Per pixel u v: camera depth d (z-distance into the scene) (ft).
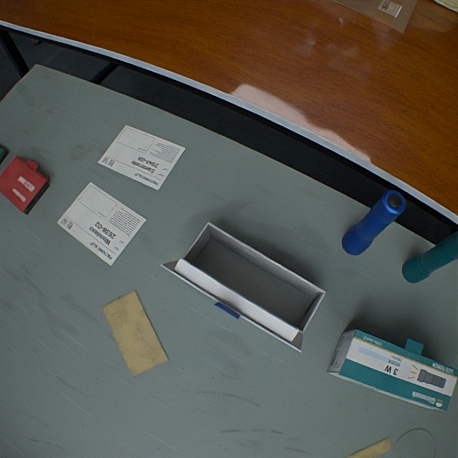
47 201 1.451
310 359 1.223
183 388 1.181
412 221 4.292
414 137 1.687
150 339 1.242
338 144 1.650
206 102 4.955
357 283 1.330
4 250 1.360
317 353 1.231
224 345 1.242
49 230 1.399
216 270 1.338
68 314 1.269
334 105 1.745
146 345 1.233
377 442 1.090
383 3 2.195
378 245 1.389
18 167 1.461
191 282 1.024
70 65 5.357
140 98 4.994
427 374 1.042
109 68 4.334
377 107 1.754
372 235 1.180
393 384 1.036
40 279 1.318
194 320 1.275
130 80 5.149
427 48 2.014
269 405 1.160
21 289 1.299
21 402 1.120
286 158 4.604
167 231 1.403
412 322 1.268
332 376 1.198
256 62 1.857
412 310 1.286
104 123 1.609
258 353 1.232
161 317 1.277
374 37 2.010
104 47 1.930
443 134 1.708
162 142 1.558
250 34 1.960
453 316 1.271
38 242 1.378
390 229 1.417
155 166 1.512
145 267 1.347
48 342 1.223
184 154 1.538
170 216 1.427
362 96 1.780
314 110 1.727
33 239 1.383
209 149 1.549
